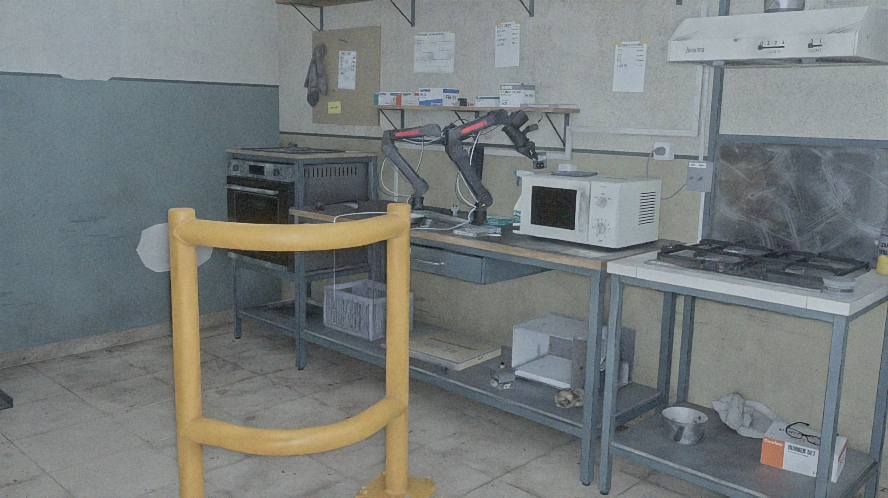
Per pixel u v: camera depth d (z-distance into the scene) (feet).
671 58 8.724
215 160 15.919
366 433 8.271
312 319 14.687
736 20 8.430
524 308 12.750
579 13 11.447
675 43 8.673
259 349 14.871
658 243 10.438
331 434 7.986
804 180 9.437
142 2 14.405
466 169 11.051
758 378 10.171
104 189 14.355
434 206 13.926
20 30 12.989
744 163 9.920
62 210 13.863
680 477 8.736
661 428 9.611
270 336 15.734
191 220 7.830
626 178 10.307
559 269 9.621
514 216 11.017
